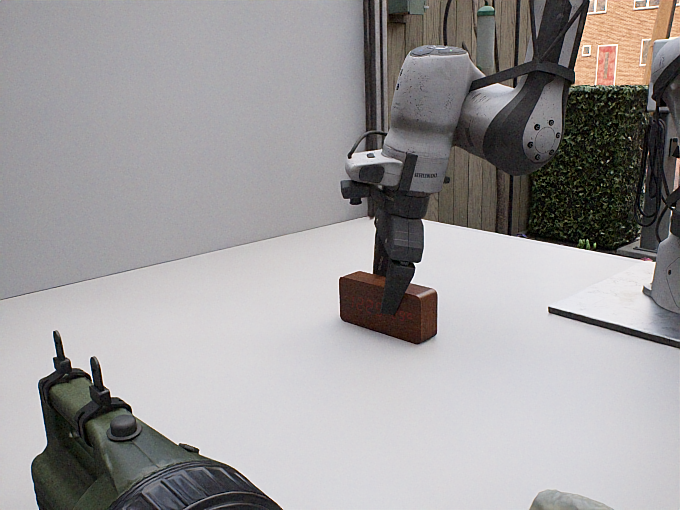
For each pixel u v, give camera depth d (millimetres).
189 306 1047
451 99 786
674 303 921
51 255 1154
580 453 613
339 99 1532
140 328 961
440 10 3559
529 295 1044
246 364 828
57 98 1113
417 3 3227
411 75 784
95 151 1172
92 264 1207
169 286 1152
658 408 689
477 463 603
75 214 1169
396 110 807
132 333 943
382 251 938
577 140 4064
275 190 1456
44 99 1099
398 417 689
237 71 1336
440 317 964
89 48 1133
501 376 772
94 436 415
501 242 1367
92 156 1171
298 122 1464
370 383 766
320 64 1475
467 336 892
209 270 1239
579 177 4112
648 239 3923
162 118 1246
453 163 3872
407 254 820
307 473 597
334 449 634
